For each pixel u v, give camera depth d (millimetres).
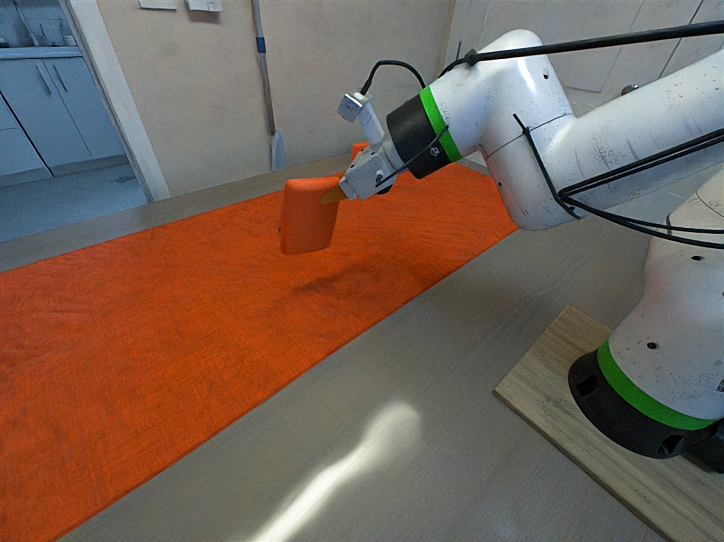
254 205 858
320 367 490
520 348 539
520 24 1193
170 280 619
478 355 523
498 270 699
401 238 774
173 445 394
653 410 369
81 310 549
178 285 609
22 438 389
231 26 914
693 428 363
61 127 2303
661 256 400
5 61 1977
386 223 823
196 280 623
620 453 403
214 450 393
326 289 623
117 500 347
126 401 432
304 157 1309
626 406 393
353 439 412
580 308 621
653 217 1101
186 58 887
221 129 1046
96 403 428
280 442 404
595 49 1051
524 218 370
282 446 401
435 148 386
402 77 1414
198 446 394
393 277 661
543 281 678
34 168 2326
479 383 484
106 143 2520
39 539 318
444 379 486
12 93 2066
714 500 367
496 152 362
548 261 735
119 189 2364
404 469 388
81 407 422
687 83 252
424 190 984
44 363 468
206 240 725
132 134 890
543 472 393
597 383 438
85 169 2560
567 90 1162
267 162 1214
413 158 361
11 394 430
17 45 2227
